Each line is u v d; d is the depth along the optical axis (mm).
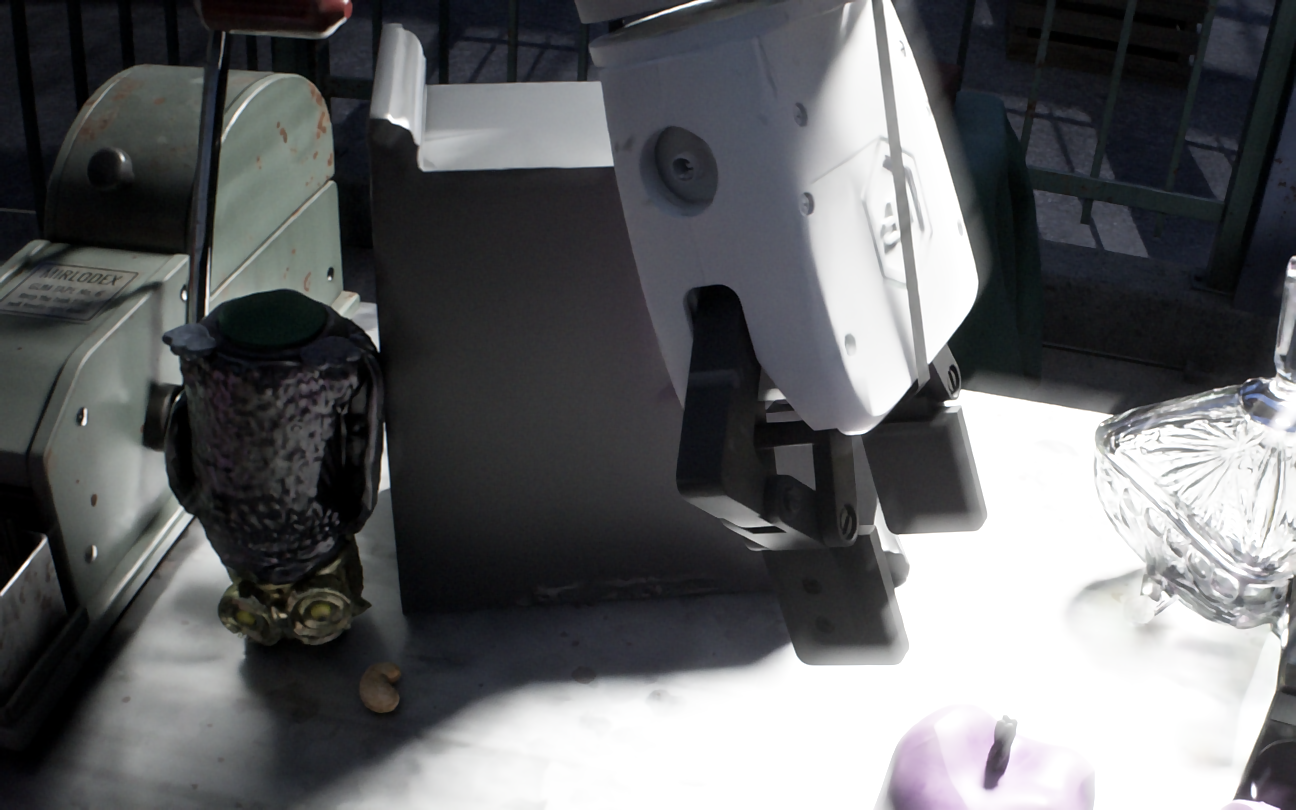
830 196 326
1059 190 2456
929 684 638
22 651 511
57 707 537
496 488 589
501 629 621
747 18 307
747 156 310
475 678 595
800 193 316
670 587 652
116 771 518
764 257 319
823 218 324
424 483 577
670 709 601
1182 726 642
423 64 544
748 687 618
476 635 616
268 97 641
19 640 507
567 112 546
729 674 623
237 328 506
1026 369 2132
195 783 522
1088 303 2506
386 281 514
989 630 673
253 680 571
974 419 815
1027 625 680
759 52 304
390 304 521
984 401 832
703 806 562
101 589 567
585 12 321
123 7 1712
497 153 510
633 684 608
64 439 519
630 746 580
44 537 519
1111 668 666
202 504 536
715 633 642
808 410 337
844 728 608
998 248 1923
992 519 742
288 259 705
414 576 605
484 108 540
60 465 519
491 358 550
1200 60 2301
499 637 617
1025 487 770
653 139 319
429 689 585
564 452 589
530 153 513
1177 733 638
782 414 610
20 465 509
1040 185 2453
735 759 584
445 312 531
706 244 322
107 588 569
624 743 581
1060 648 671
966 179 1688
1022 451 797
